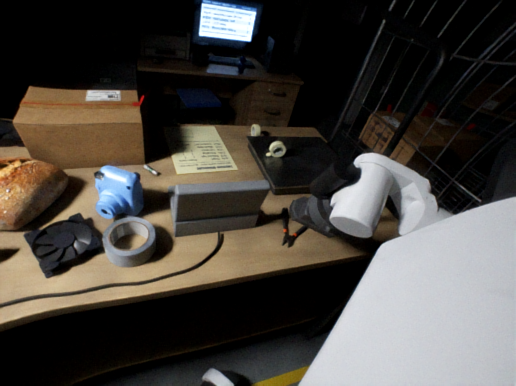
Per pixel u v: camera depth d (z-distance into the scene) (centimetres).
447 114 298.8
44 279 52.9
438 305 7.2
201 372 119.8
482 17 264.8
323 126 343.1
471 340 6.1
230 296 126.9
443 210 38.5
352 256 74.6
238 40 234.9
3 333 97.7
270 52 215.0
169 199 74.3
